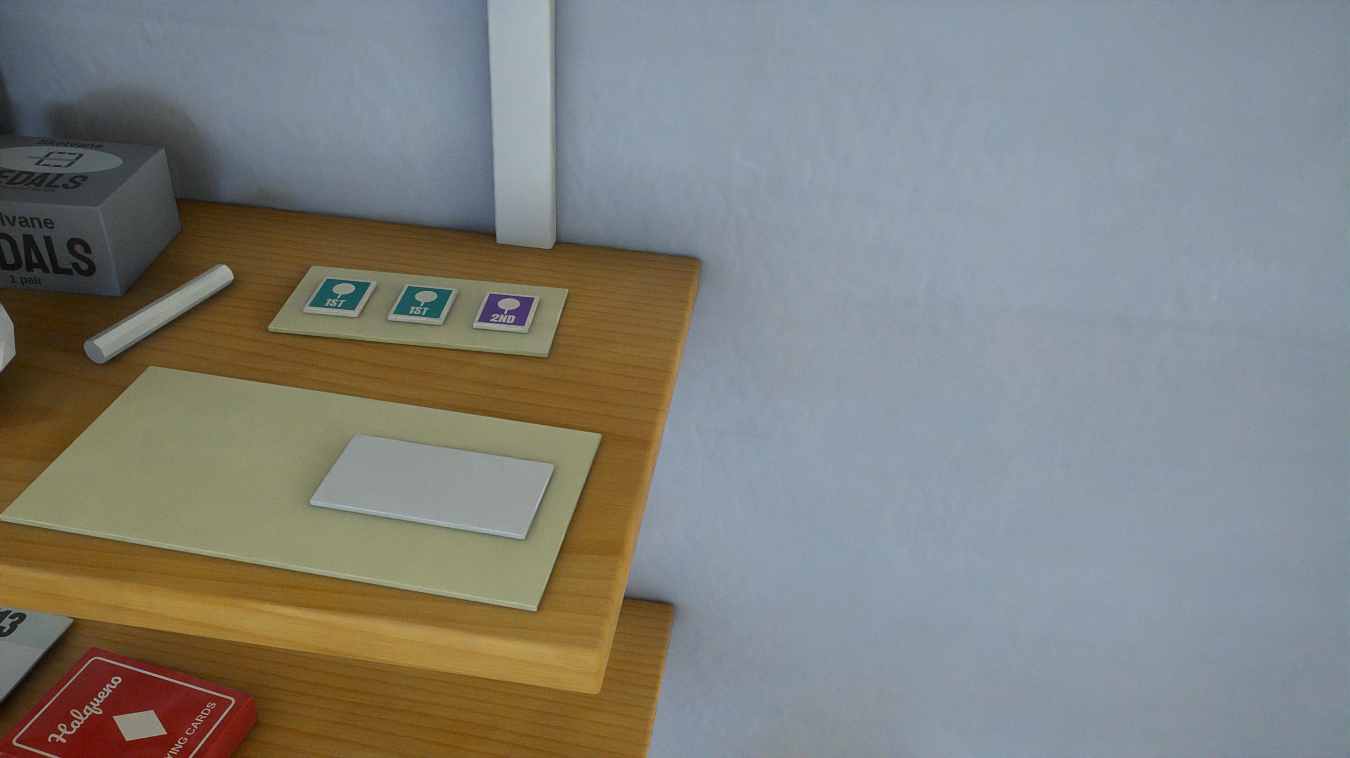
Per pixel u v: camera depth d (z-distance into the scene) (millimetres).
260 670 586
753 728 694
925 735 676
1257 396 519
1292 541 561
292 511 359
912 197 488
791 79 467
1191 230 479
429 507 361
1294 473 539
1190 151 461
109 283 457
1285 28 430
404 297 464
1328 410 518
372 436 389
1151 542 573
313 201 530
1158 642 610
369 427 396
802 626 640
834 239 504
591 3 461
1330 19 426
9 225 445
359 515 359
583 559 352
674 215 508
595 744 560
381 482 369
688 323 489
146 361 426
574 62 475
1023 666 634
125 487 364
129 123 520
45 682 572
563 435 399
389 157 512
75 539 347
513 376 431
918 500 579
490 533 355
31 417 395
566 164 502
